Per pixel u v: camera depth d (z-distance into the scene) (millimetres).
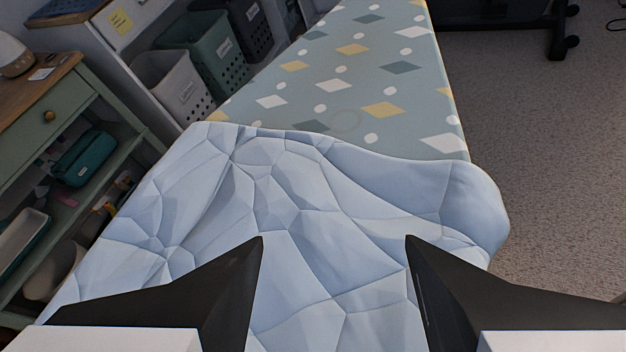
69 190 1251
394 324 227
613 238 977
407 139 325
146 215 368
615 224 998
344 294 253
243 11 1773
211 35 1586
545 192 1120
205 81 1780
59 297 333
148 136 1367
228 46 1695
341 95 393
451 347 76
